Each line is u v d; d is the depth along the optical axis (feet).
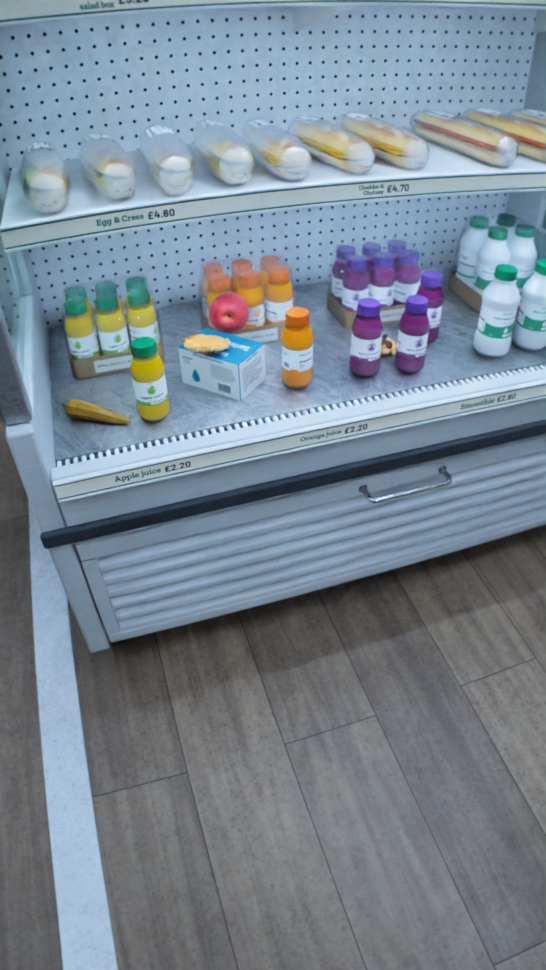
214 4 2.367
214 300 3.608
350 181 2.970
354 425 3.176
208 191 2.903
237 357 3.437
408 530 3.946
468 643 3.991
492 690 3.719
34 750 3.490
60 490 2.878
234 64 3.567
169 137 3.127
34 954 2.664
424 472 3.612
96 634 3.671
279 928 2.759
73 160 3.611
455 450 3.502
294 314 3.341
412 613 4.195
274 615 4.223
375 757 3.432
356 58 3.737
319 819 3.173
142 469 2.948
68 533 3.033
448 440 3.497
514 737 3.471
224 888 2.911
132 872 2.971
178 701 3.743
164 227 4.138
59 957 2.657
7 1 2.149
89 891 2.889
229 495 3.201
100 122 3.567
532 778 3.272
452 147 3.524
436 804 3.202
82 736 3.557
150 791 3.310
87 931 2.743
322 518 3.609
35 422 2.766
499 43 3.901
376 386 3.632
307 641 4.056
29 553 4.698
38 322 3.749
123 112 3.570
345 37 3.631
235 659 3.966
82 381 3.769
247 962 2.645
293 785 3.325
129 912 2.820
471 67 3.966
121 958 2.659
